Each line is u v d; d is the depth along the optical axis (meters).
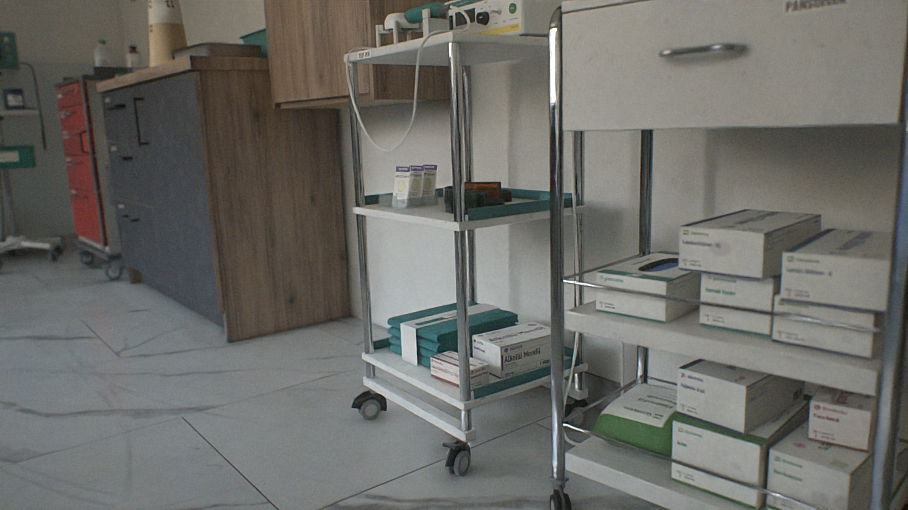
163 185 2.482
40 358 2.154
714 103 0.895
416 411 1.454
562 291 1.118
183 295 2.733
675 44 0.919
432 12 1.345
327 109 2.355
